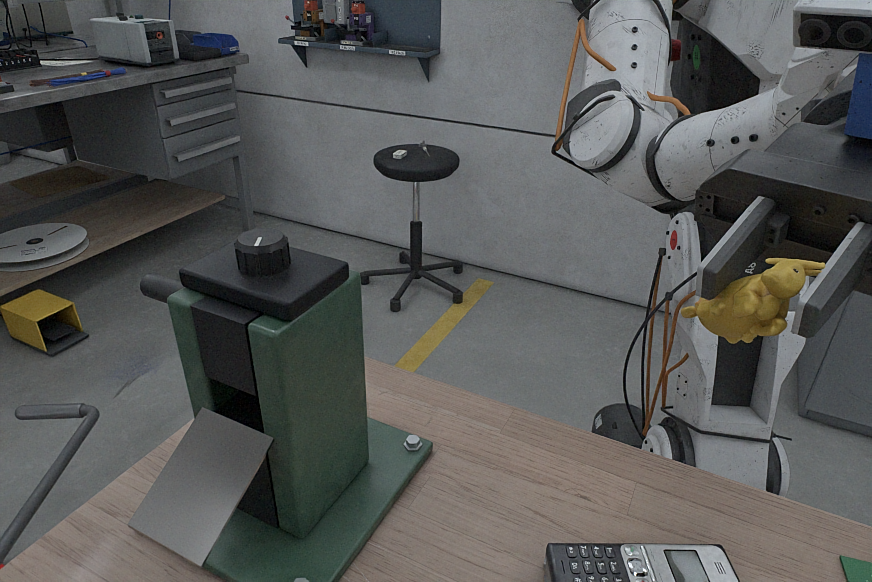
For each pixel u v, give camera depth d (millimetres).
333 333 442
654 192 569
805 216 307
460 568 473
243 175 2951
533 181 2516
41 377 2068
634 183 573
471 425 615
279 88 2919
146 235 3087
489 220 2696
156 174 2577
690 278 846
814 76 418
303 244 3022
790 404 2004
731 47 673
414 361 2180
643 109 571
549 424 618
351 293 451
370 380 677
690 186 533
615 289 2557
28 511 1145
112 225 2701
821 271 274
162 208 2883
